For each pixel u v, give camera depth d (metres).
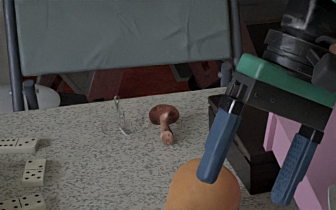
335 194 0.605
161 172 0.818
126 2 1.365
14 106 1.374
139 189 0.788
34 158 0.862
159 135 0.897
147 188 0.789
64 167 0.839
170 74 2.944
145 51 1.371
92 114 0.960
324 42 0.565
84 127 0.927
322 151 0.678
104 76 2.064
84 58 1.364
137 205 0.761
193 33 1.376
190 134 0.895
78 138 0.901
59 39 1.359
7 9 1.363
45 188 0.800
